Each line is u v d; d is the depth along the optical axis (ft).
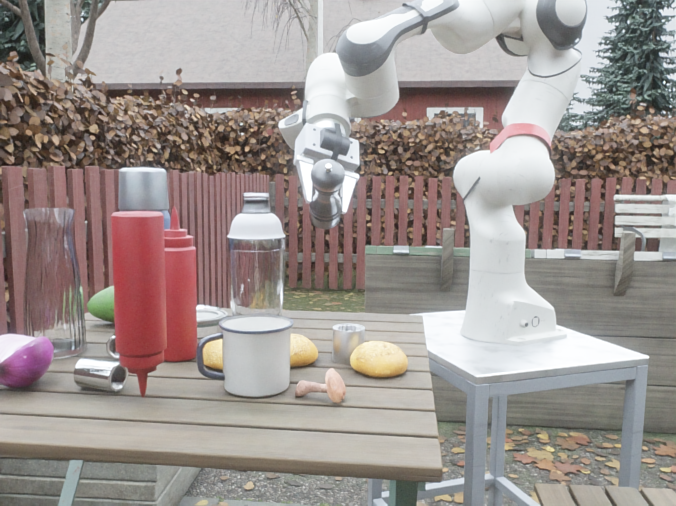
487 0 3.844
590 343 4.085
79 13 30.268
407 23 3.579
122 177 3.086
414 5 3.650
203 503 6.073
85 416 2.121
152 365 2.221
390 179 16.389
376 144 19.063
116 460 1.875
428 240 16.477
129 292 2.154
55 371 2.613
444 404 8.185
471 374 3.430
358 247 16.715
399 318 3.653
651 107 18.815
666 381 7.820
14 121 8.946
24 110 9.093
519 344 4.002
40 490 5.553
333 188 3.110
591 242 16.005
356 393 2.362
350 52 3.505
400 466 1.776
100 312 3.343
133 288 2.152
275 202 16.889
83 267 7.159
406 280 8.035
